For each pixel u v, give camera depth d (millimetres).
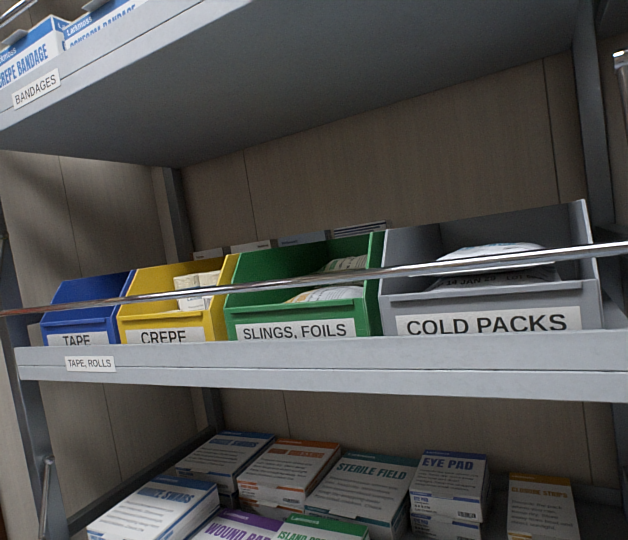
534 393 324
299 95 659
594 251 273
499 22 513
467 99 725
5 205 795
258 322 480
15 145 686
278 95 646
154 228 1094
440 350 354
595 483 712
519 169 702
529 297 346
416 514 691
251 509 812
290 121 790
